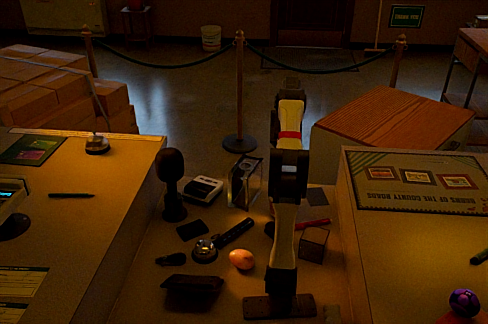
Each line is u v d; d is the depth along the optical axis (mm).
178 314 1173
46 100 2398
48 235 1172
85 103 2538
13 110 2217
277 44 6076
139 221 1374
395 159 1500
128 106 2947
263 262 1336
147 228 1464
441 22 5710
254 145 3712
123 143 1592
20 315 955
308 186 1677
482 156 1525
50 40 6268
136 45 6110
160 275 1290
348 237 1308
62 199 1306
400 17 3118
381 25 5803
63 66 2750
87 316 1027
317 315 1172
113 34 6239
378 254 1116
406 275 1057
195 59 5633
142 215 1401
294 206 1029
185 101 4532
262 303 1192
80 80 2606
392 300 993
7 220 1172
